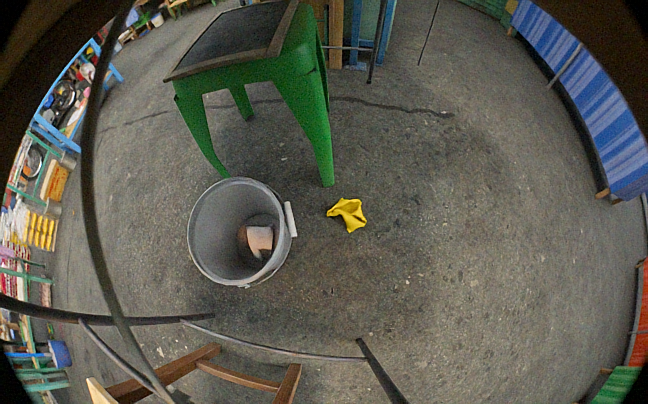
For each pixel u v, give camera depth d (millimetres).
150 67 1072
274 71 278
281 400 280
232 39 264
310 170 680
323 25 662
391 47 947
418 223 612
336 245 597
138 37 1633
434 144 712
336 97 794
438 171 673
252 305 538
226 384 435
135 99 925
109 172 724
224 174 541
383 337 499
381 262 577
